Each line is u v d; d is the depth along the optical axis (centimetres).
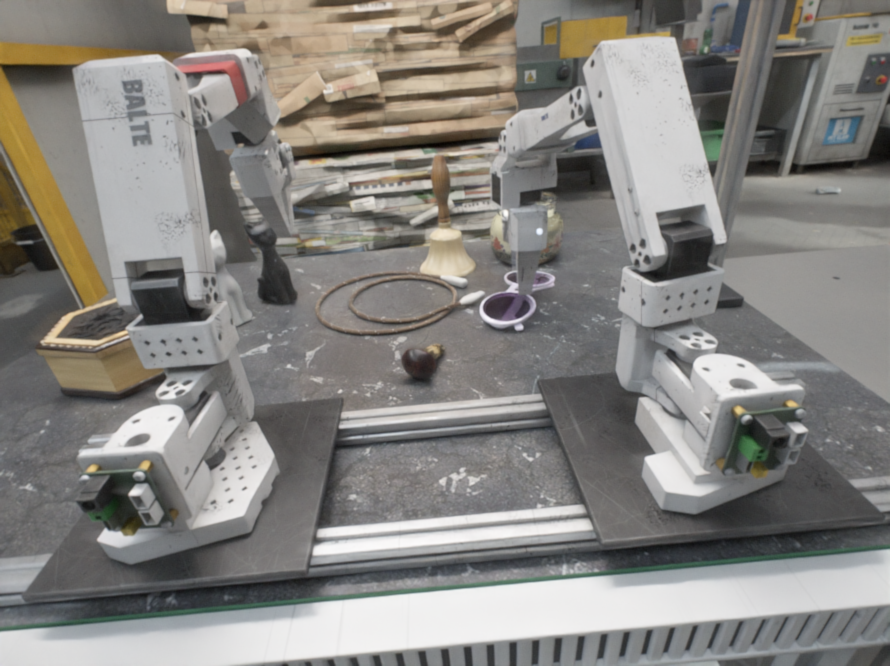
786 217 289.4
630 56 28.6
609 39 306.2
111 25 107.8
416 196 96.7
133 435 25.7
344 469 36.1
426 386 44.6
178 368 31.1
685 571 27.3
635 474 30.1
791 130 355.0
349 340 53.4
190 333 28.8
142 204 27.3
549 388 38.5
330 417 37.5
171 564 27.1
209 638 26.2
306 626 26.3
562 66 307.9
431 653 25.5
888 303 173.5
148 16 123.2
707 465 25.9
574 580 27.4
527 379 44.3
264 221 59.6
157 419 26.8
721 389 25.1
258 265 77.5
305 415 38.0
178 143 26.8
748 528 26.2
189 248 27.7
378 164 93.1
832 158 367.0
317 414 38.0
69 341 45.3
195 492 28.0
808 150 363.1
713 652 27.0
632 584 26.9
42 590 26.3
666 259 28.2
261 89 40.7
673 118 28.7
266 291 63.2
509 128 42.5
